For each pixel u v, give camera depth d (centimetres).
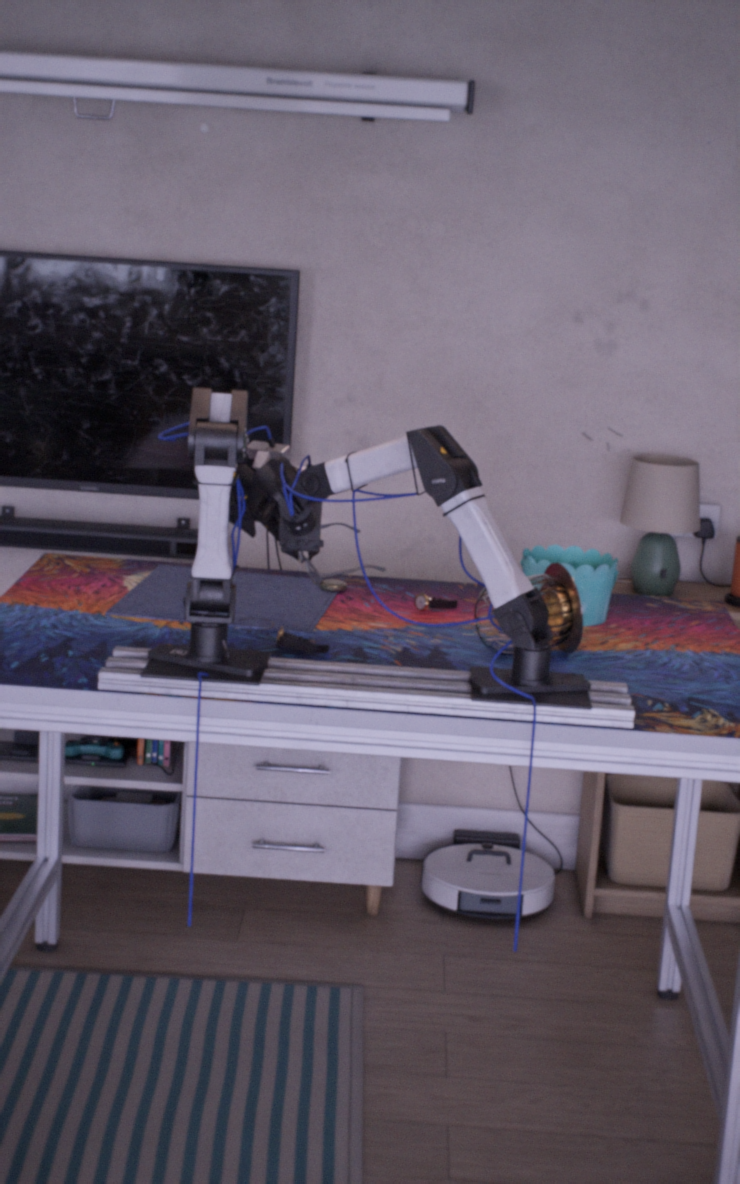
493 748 313.3
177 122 452.3
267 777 442.1
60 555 406.7
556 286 458.7
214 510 311.3
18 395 456.6
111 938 432.1
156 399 456.0
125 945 428.9
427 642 355.8
